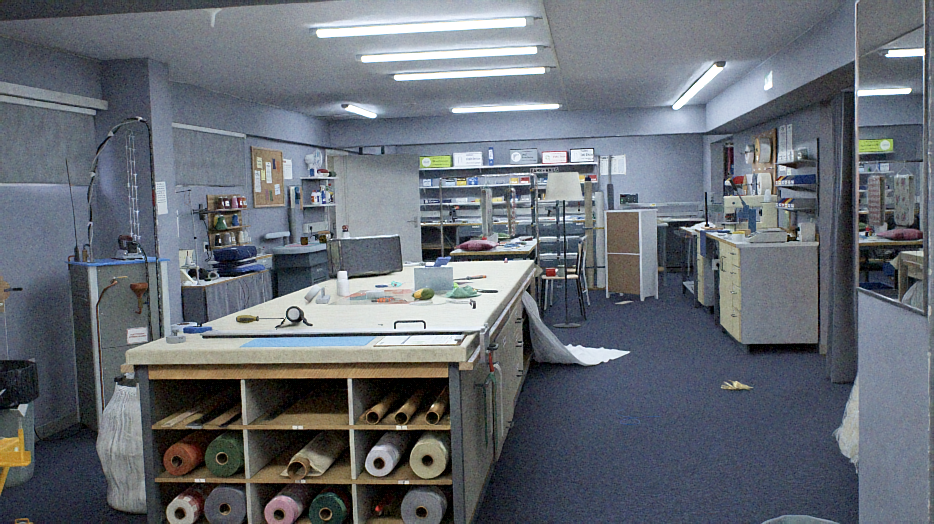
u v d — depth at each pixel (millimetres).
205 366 3483
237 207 8457
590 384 6559
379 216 12651
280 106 9592
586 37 5861
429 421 3417
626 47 6334
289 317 3992
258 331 3724
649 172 14946
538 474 4518
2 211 5215
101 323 5370
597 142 15015
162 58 6151
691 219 14332
